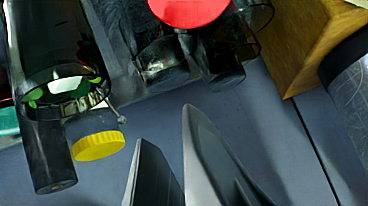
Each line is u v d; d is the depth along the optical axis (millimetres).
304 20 469
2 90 575
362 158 506
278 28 558
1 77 541
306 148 661
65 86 313
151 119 685
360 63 466
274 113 682
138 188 170
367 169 501
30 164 483
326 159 654
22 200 646
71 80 309
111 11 492
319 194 636
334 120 674
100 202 643
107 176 656
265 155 660
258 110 684
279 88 643
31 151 483
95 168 661
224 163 161
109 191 648
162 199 176
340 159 653
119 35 550
